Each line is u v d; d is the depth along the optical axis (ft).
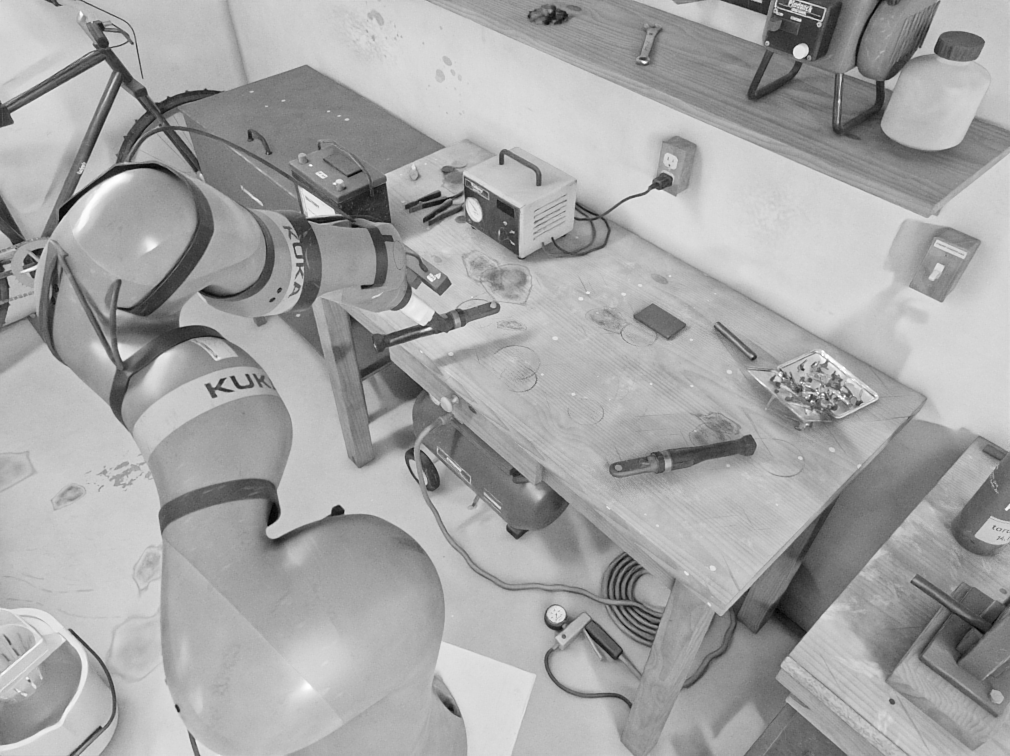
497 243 5.657
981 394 4.291
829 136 3.451
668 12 4.600
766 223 4.810
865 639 3.551
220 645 1.920
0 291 8.062
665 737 5.988
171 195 2.352
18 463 7.938
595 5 4.590
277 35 8.581
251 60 9.430
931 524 3.991
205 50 9.276
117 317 2.407
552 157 6.047
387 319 5.058
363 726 2.399
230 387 2.231
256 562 2.023
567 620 6.675
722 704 6.165
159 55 8.949
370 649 1.992
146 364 2.246
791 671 3.479
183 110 7.359
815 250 4.637
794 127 3.513
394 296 3.904
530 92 5.869
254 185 6.906
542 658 6.436
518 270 5.418
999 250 3.838
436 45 6.472
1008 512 3.587
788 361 4.698
